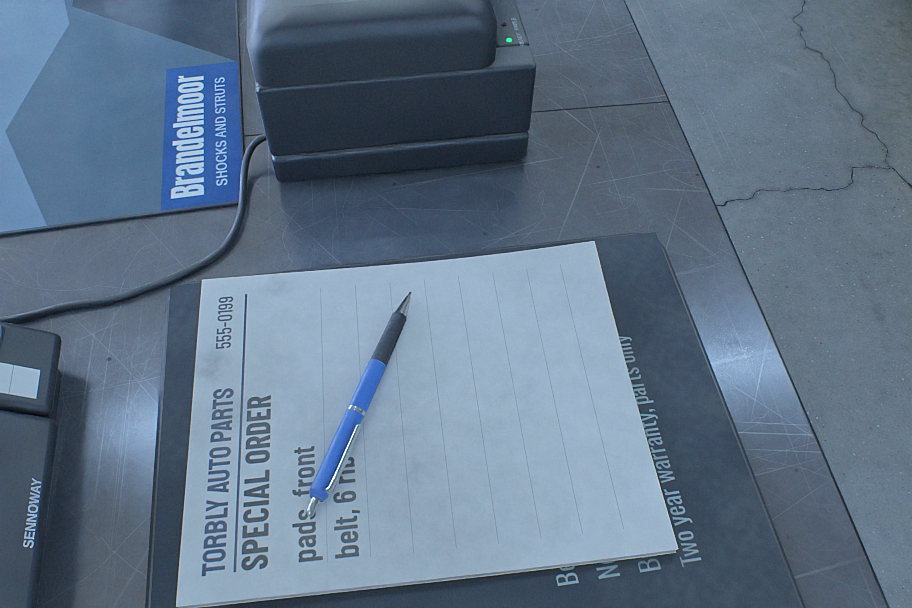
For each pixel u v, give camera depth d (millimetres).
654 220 520
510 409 427
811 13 2365
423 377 438
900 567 1397
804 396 1598
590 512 395
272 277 477
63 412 433
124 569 384
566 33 636
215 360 443
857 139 2044
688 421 431
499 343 452
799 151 2014
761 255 1812
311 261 497
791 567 388
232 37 624
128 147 550
